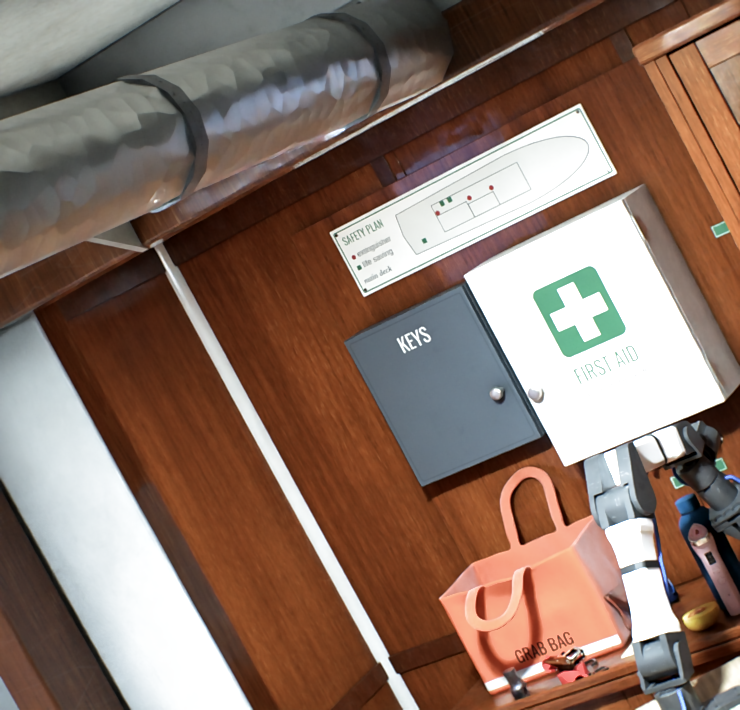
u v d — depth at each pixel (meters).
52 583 1.600
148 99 0.940
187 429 4.034
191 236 4.139
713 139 3.104
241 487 4.102
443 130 3.811
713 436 3.452
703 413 3.730
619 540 3.151
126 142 0.905
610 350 3.620
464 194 3.810
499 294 3.687
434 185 3.833
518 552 3.893
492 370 3.817
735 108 3.078
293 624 4.061
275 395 4.173
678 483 3.797
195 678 1.572
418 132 3.831
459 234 3.841
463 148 3.786
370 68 1.124
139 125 0.920
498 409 3.837
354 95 1.107
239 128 0.993
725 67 3.065
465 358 3.836
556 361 3.677
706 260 3.634
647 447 3.265
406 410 3.931
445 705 4.222
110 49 1.339
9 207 0.826
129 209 0.919
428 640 4.190
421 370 3.888
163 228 1.361
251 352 4.167
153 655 1.585
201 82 0.982
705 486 3.398
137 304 4.061
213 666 1.560
